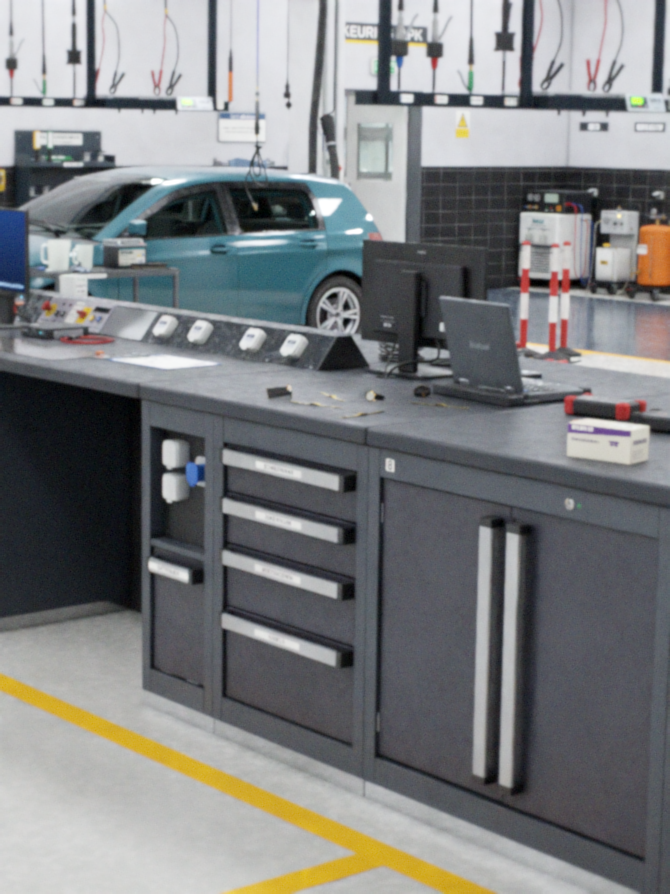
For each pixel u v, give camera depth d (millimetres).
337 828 4921
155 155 19033
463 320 5535
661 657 4285
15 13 17852
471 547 4749
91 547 6980
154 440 5795
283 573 5282
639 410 5198
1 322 7374
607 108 9681
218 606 5586
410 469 4883
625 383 5941
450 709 4863
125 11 18597
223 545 5546
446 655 4856
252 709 5504
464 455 4704
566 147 22648
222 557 5498
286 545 5329
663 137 21537
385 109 21536
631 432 4465
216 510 5551
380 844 4815
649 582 4308
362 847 4793
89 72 12441
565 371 6219
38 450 6785
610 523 4369
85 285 8375
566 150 22655
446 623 4846
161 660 5864
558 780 4587
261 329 6456
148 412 5777
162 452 5820
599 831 4497
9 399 6684
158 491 5829
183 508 5776
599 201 22349
